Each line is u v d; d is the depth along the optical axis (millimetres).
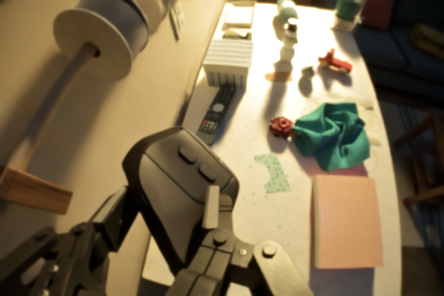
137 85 311
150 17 162
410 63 1011
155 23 169
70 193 112
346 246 331
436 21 1002
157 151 118
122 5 115
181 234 100
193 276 51
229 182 129
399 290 299
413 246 919
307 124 452
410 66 1016
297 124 465
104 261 78
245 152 466
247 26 678
